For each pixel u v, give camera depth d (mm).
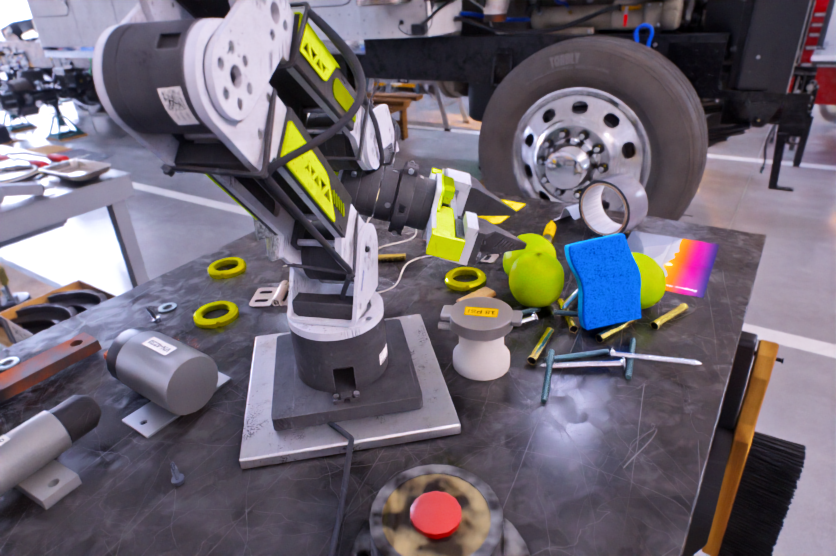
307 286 549
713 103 3452
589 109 2414
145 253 3432
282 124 349
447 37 3387
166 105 271
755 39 2477
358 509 445
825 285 2614
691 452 476
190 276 839
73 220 4057
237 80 291
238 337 680
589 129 2406
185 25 266
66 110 8614
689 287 721
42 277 2791
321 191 404
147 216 4031
